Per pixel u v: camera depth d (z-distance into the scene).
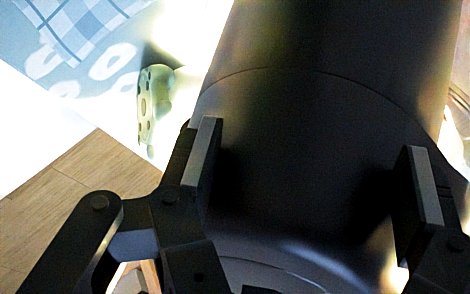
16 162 0.580
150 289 1.907
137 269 2.110
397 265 0.151
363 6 0.200
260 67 0.192
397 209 0.161
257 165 0.167
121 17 0.435
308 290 0.183
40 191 1.741
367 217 0.163
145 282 2.094
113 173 1.814
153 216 0.130
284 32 0.198
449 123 0.648
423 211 0.139
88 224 0.126
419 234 0.140
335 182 0.163
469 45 0.731
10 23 0.403
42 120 0.552
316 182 0.162
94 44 0.443
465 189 0.194
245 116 0.181
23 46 0.420
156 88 0.435
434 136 0.204
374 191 0.167
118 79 0.480
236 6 0.239
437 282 0.120
